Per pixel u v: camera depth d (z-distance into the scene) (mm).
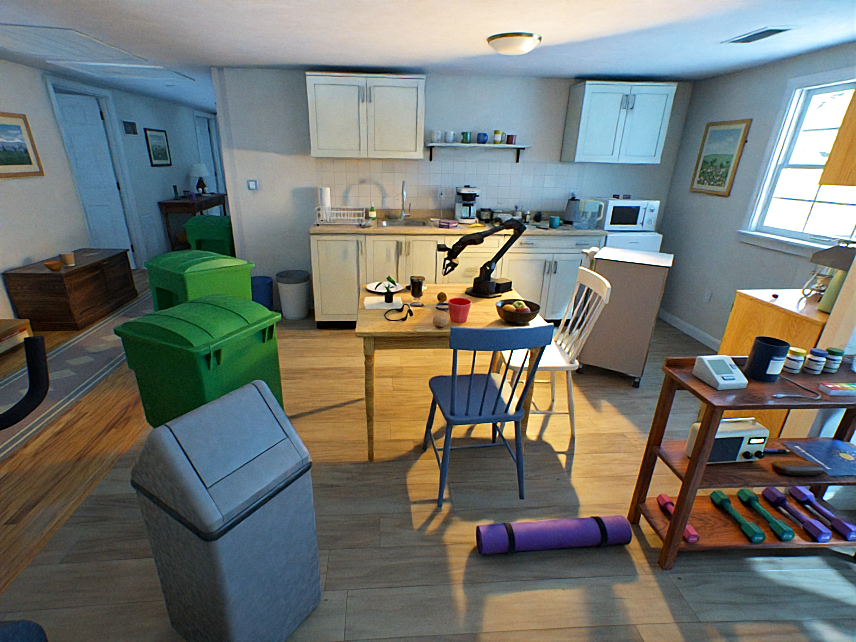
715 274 3650
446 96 3793
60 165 4263
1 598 1560
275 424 1279
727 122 3499
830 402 1430
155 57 3295
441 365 3305
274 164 3902
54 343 3540
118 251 4382
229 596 1155
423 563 1702
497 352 2788
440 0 1925
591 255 3057
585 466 2252
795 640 1472
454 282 3796
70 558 1703
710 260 3704
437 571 1670
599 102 3594
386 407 2748
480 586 1615
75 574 1640
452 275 3771
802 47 2734
